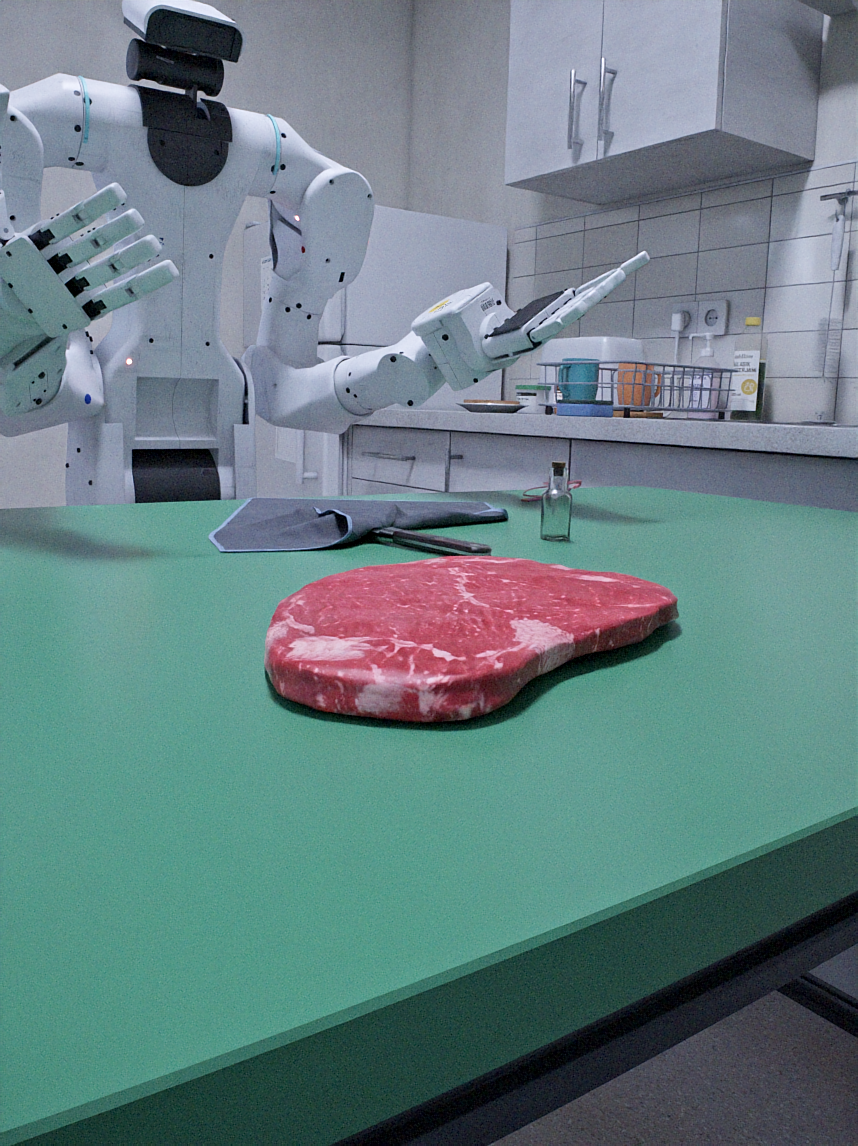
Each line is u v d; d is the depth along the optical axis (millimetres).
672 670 392
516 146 2227
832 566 680
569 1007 198
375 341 2518
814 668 400
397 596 441
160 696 338
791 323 2012
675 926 215
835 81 1878
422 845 229
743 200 2086
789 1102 1233
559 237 2593
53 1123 136
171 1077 146
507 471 1966
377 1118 172
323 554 667
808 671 395
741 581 607
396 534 707
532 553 700
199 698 337
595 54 1988
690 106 1794
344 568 613
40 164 1005
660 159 1986
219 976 173
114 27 2576
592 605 434
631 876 216
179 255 1126
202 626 444
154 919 191
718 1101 1235
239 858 219
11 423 1050
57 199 2573
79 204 625
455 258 2618
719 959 228
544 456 1866
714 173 2081
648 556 702
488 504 1034
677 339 2234
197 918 193
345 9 2957
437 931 191
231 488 1241
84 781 260
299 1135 162
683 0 1782
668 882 213
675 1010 240
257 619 462
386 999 169
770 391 2071
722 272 2151
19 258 685
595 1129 1183
